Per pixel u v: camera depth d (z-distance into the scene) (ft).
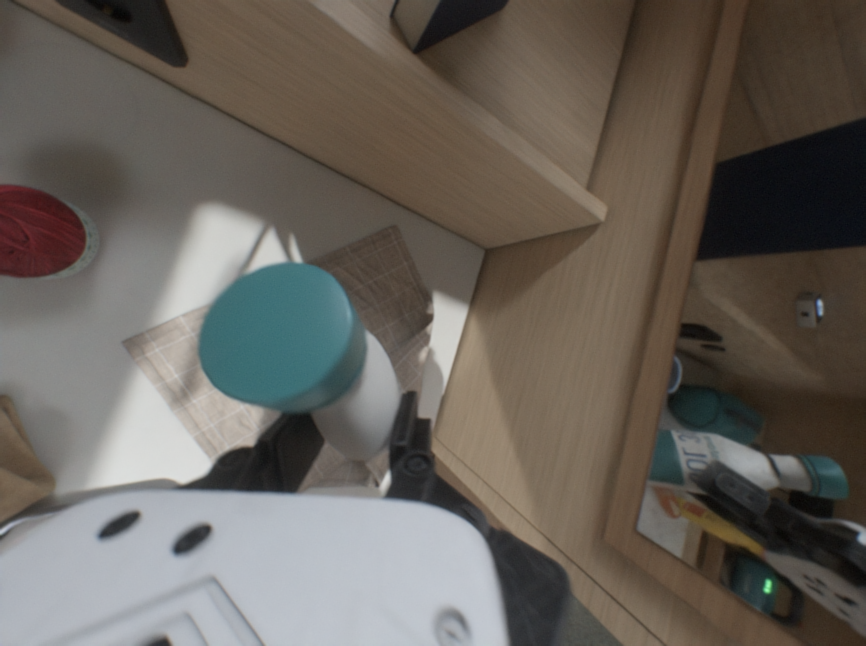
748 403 0.525
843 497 0.418
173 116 0.919
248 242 1.019
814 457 0.449
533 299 1.109
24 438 0.805
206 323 0.208
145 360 0.909
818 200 0.528
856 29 0.555
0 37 0.763
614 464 0.713
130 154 0.879
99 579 0.169
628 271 0.831
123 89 0.867
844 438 0.432
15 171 0.783
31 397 0.811
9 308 0.787
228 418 1.010
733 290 0.590
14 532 0.807
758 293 0.558
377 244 1.214
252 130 1.011
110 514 0.210
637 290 0.794
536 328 1.053
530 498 0.872
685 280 0.671
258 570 0.171
